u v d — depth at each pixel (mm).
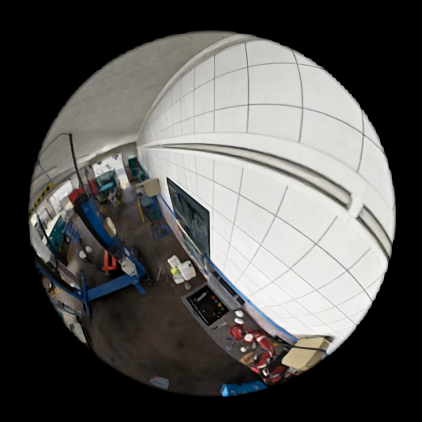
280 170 295
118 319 1166
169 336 1230
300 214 298
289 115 181
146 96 570
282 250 410
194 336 1311
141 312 1552
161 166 1520
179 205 1384
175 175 1129
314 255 279
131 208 4749
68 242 2216
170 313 1694
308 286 314
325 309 203
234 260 807
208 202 778
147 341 976
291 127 200
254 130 302
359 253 105
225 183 555
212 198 714
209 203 772
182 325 1500
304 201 272
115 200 4181
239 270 806
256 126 287
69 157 865
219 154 446
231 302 1113
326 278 230
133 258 2029
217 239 901
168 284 2264
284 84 113
